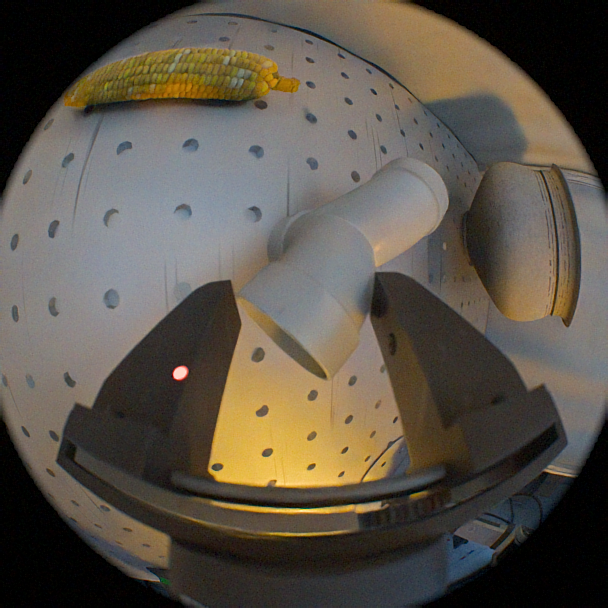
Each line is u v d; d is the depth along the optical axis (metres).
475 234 0.308
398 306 0.077
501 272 0.257
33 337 0.074
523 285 0.229
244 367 0.172
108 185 0.098
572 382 0.272
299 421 0.209
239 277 0.161
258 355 0.188
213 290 0.093
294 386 0.200
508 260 0.237
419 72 0.191
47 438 0.070
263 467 0.194
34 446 0.054
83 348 0.103
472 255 0.345
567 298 0.175
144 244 0.122
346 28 0.122
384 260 0.136
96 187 0.092
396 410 0.307
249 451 0.184
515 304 0.260
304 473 0.227
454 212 0.340
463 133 0.340
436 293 0.320
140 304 0.126
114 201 0.103
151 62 0.053
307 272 0.090
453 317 0.070
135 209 0.113
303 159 0.172
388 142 0.227
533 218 0.185
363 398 0.256
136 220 0.115
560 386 0.316
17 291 0.060
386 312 0.085
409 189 0.115
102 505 0.096
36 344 0.076
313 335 0.080
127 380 0.055
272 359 0.184
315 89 0.164
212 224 0.144
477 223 0.295
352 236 0.109
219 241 0.149
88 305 0.104
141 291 0.125
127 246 0.115
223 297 0.089
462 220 0.366
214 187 0.140
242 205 0.153
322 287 0.084
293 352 0.128
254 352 0.188
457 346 0.059
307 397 0.221
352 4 0.065
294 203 0.175
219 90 0.101
